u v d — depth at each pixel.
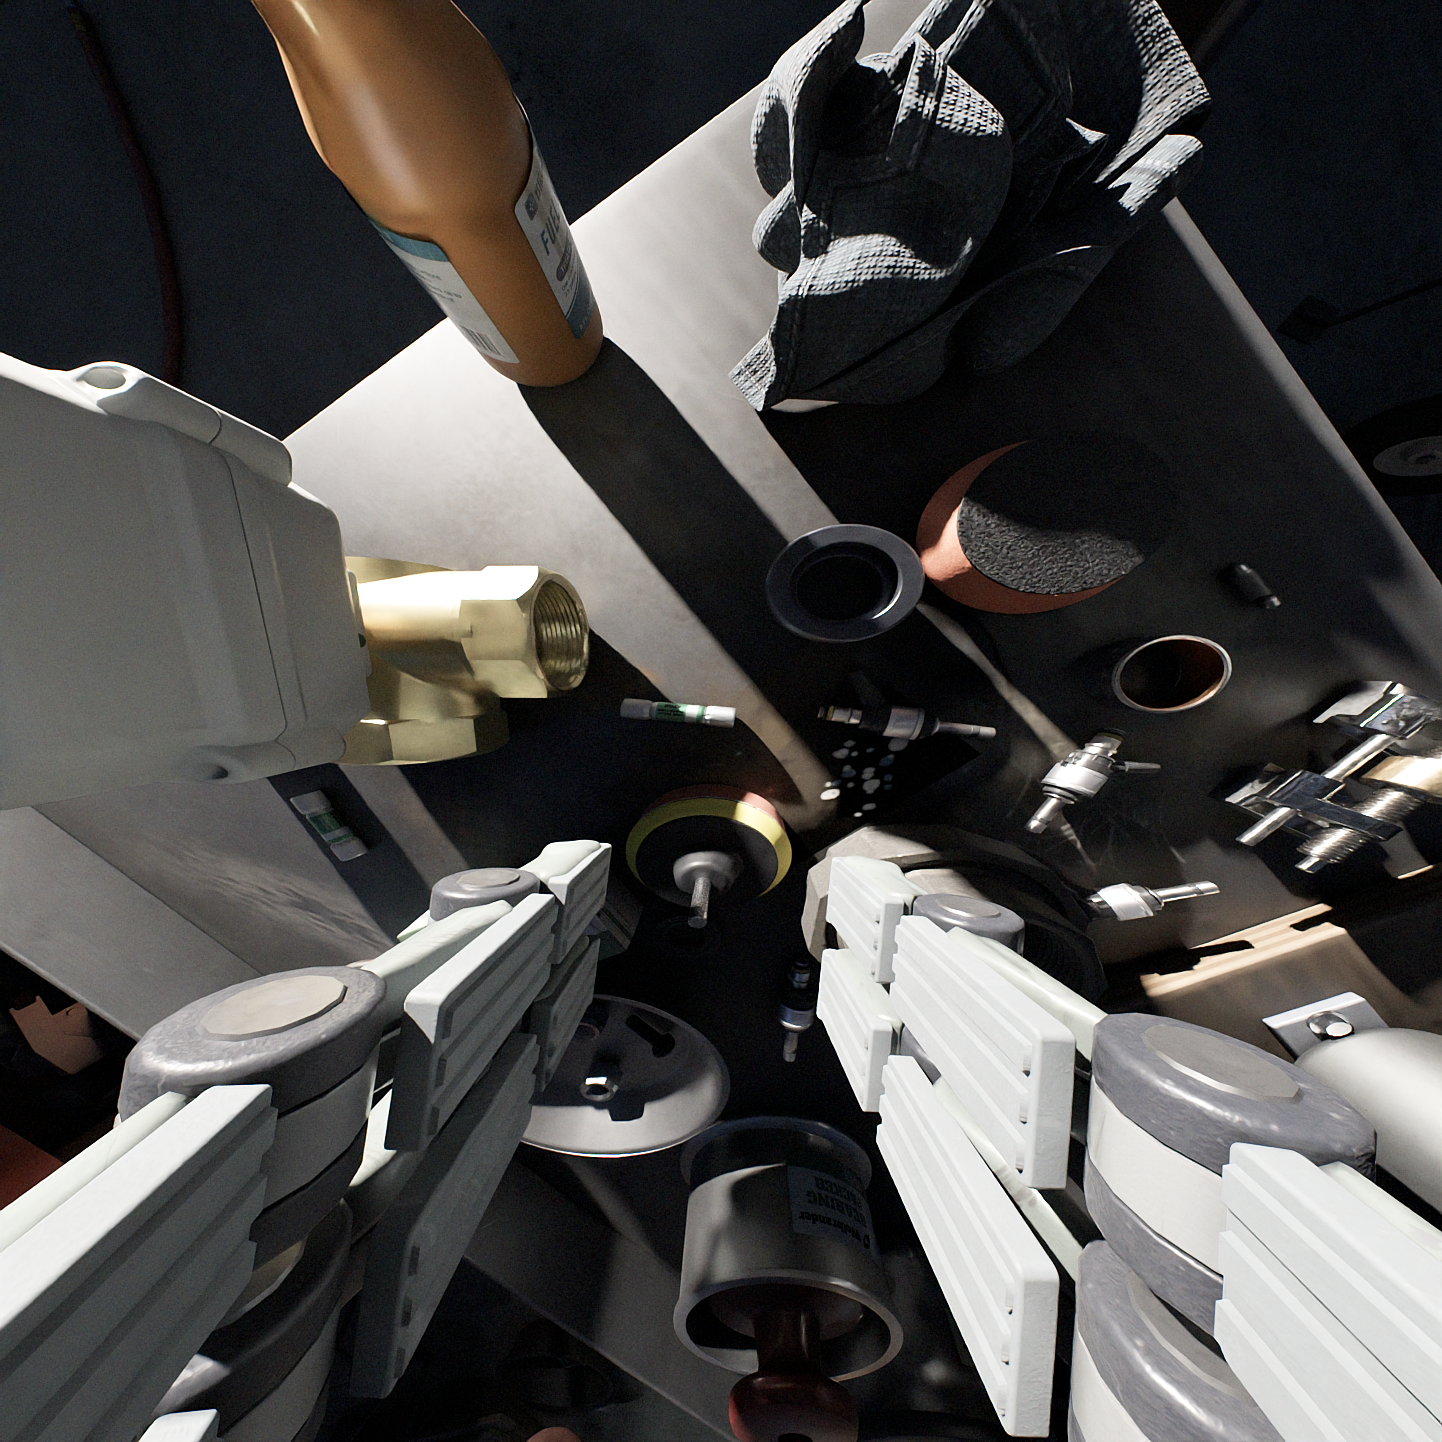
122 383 0.075
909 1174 0.058
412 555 0.214
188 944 0.265
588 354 0.179
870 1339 0.227
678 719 0.213
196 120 0.865
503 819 0.245
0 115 0.880
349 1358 1.674
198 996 0.252
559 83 0.822
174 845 0.261
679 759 0.230
